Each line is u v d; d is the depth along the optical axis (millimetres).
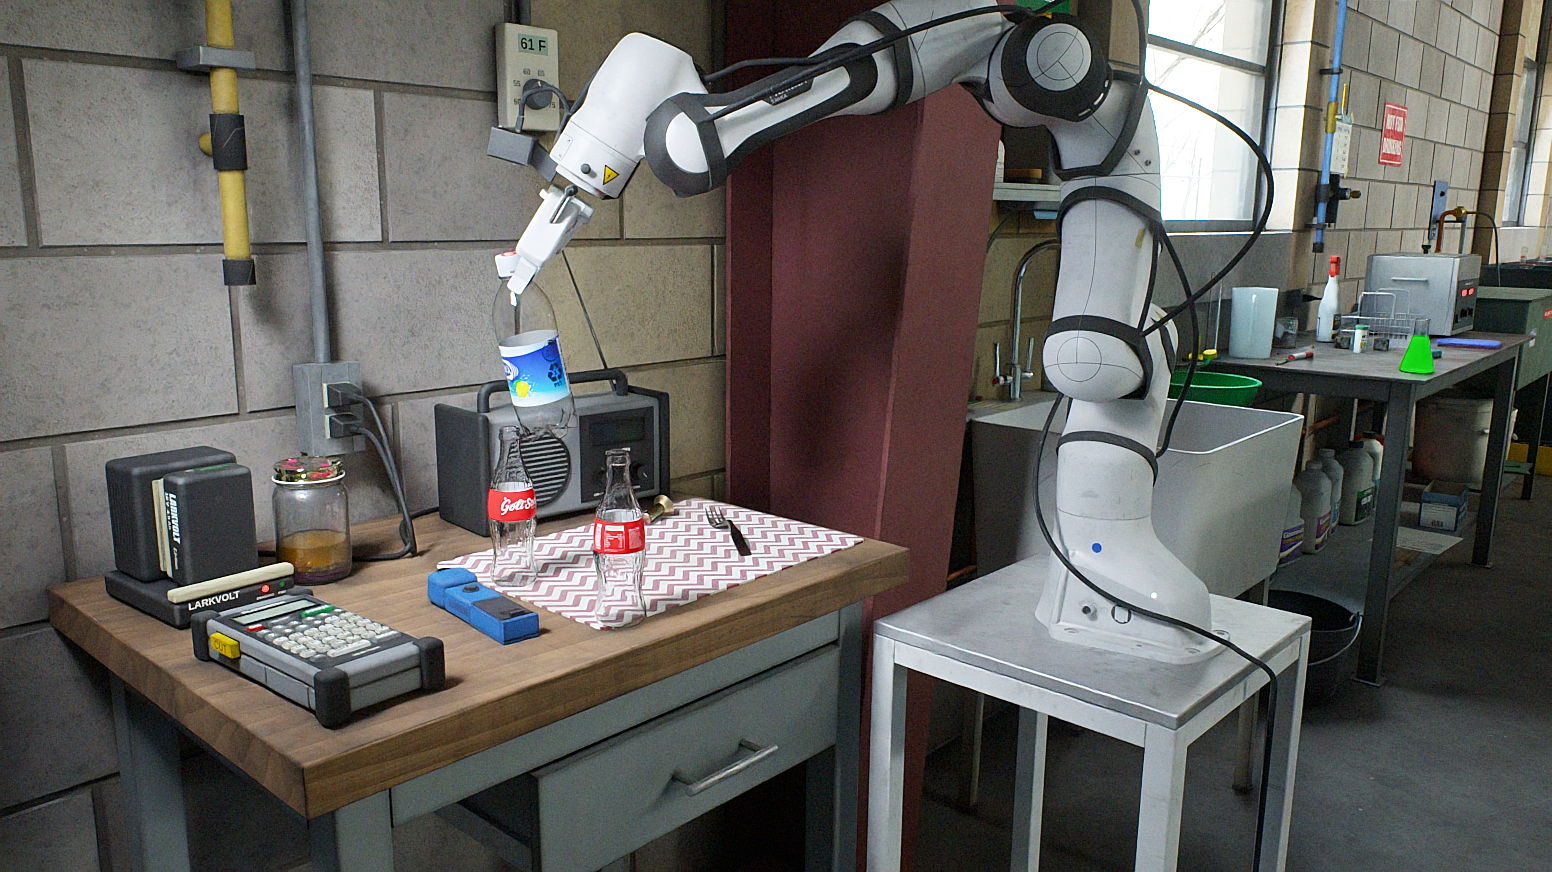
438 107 1517
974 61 1251
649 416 1585
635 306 1823
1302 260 3933
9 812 1254
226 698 957
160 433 1314
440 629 1119
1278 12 3748
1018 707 2967
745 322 1993
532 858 1072
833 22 1858
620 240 1785
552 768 1067
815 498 2029
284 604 1063
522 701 985
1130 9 2741
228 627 1008
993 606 1428
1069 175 1265
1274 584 3384
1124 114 1236
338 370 1415
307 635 986
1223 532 2124
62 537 1255
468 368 1607
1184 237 3164
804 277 1975
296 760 851
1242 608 1429
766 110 1173
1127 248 1247
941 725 2724
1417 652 3368
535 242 1200
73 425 1244
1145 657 1266
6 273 1178
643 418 1575
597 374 1573
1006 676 1255
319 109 1399
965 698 2420
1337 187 3894
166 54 1262
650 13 1762
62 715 1277
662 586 1245
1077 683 1195
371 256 1475
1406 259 3954
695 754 1204
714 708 1217
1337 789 2556
